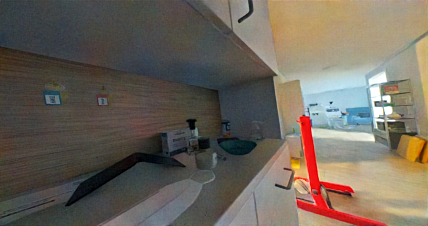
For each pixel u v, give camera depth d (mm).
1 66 239
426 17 1222
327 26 1257
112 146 354
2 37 218
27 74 260
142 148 413
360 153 1938
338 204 945
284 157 460
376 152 1935
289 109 2291
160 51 297
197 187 212
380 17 1179
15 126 243
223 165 305
